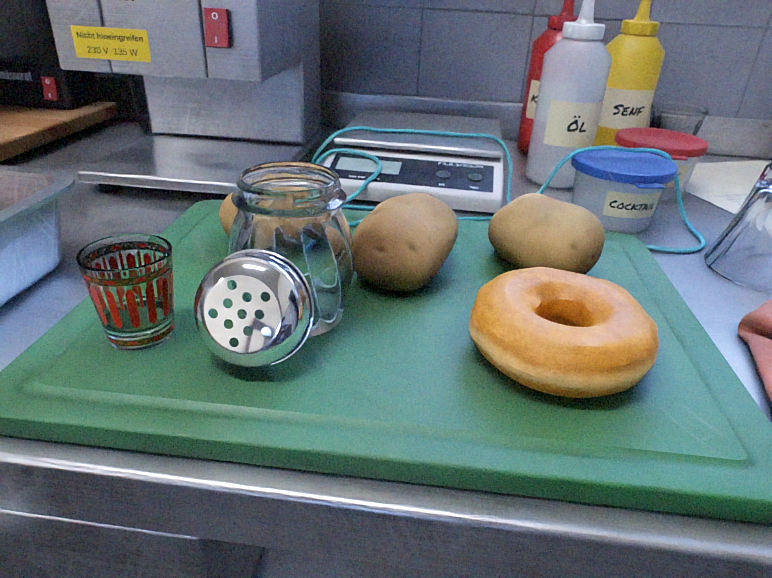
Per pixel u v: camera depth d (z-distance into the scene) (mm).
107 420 268
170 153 617
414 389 298
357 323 351
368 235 371
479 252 450
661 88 802
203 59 497
